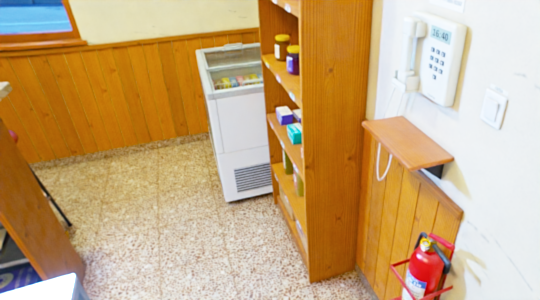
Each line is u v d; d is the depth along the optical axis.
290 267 2.084
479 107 0.930
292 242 2.253
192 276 1.978
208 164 2.929
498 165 0.909
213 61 2.847
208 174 2.812
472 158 0.996
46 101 2.519
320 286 1.982
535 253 0.845
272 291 1.934
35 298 0.768
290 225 2.265
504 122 0.861
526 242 0.866
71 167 2.798
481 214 1.006
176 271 1.999
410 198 1.343
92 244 2.118
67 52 2.424
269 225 2.370
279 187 2.434
